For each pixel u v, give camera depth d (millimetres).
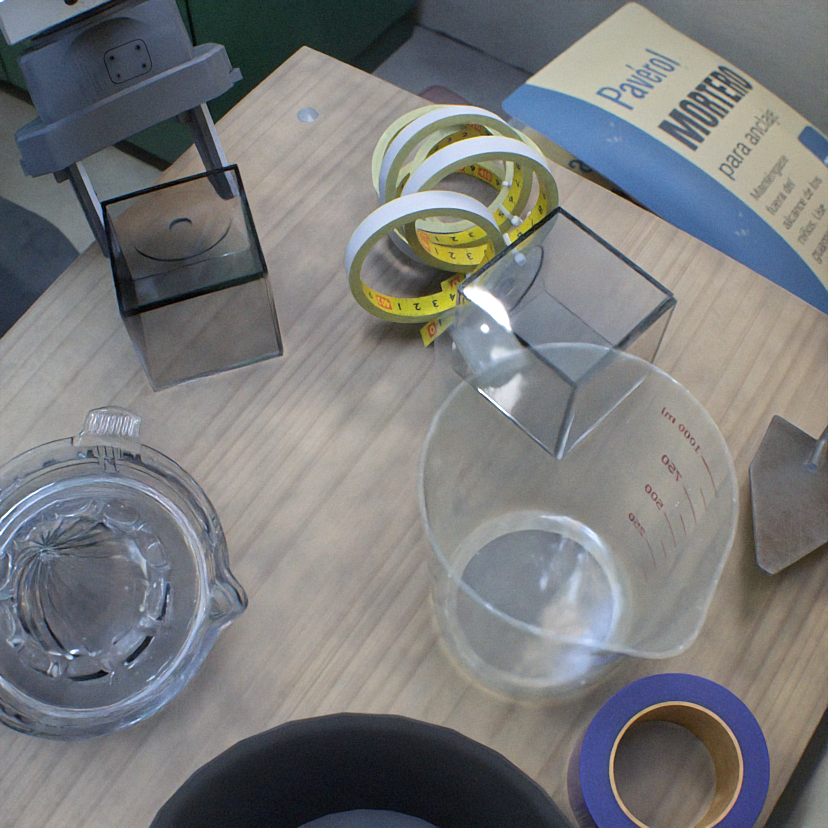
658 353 559
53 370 547
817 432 541
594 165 1044
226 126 623
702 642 492
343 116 628
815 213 1045
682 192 1024
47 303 566
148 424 534
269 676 481
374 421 537
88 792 455
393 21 1418
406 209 470
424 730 374
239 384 545
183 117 501
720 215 1020
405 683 481
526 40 1432
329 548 508
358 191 601
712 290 578
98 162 1405
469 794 398
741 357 559
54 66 442
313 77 643
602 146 1038
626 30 1139
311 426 536
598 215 598
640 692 444
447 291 538
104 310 564
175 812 360
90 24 434
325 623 493
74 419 535
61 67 444
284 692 478
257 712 474
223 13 1069
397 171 493
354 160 612
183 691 477
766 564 452
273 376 547
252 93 636
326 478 524
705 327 567
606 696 480
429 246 518
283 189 601
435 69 1489
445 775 394
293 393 543
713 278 581
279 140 618
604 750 433
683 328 566
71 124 458
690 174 1023
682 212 1029
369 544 510
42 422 534
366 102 633
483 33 1470
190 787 362
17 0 343
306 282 573
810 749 540
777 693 481
